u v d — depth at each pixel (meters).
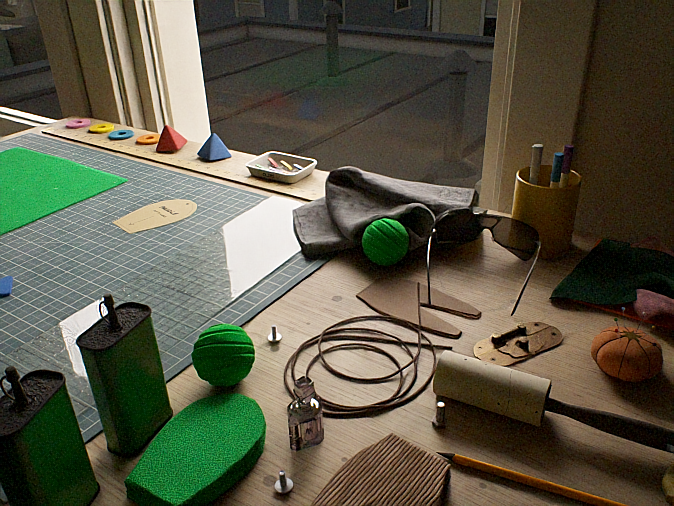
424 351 0.693
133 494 0.523
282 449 0.574
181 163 1.212
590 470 0.544
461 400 0.607
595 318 0.739
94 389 0.537
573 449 0.565
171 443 0.556
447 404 0.619
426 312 0.753
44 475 0.464
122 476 0.551
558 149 0.936
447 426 0.593
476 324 0.735
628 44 0.839
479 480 0.537
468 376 0.597
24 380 0.480
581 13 0.839
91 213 1.026
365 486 0.517
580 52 0.860
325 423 0.601
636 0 0.812
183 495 0.506
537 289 0.797
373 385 0.647
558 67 0.885
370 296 0.787
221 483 0.526
